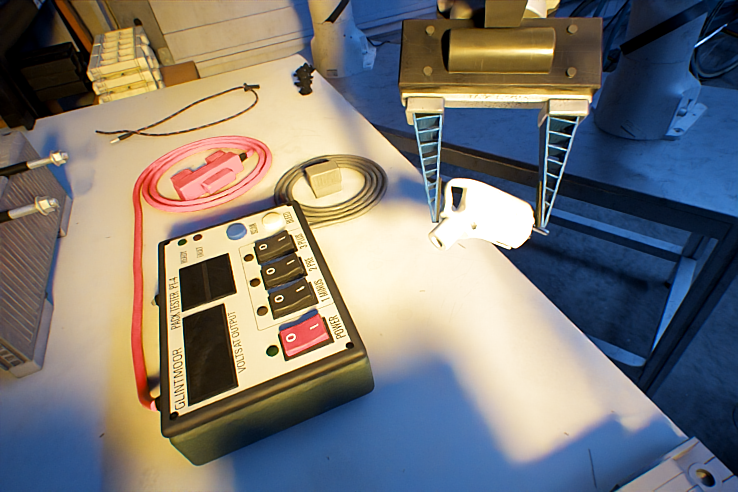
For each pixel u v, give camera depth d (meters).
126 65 0.876
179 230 0.480
